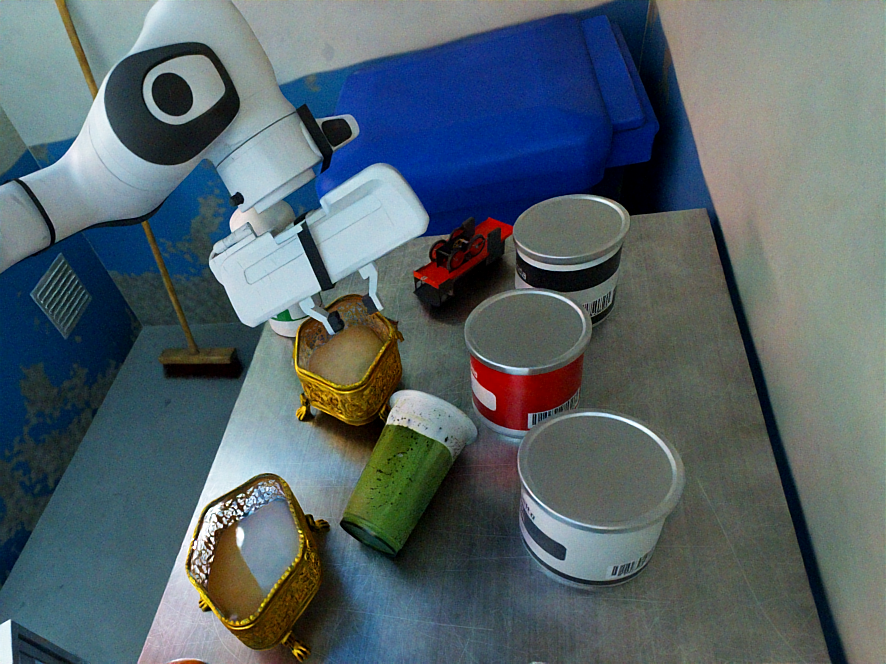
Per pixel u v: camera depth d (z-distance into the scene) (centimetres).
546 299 55.0
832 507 42.7
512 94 96.4
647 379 58.1
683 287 63.5
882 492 36.8
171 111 42.2
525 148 89.4
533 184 93.1
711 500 49.0
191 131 43.0
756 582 44.2
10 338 183.0
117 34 148.7
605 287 60.6
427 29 126.2
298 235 50.9
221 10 45.9
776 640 41.6
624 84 91.3
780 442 51.3
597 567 45.1
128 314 237.4
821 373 44.6
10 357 183.1
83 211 51.8
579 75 94.6
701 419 53.6
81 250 211.5
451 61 111.9
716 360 56.8
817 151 45.9
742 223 61.5
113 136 42.8
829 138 44.1
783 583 43.6
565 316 52.9
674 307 62.3
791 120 50.6
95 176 49.0
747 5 61.3
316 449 67.2
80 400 212.5
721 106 68.9
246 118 47.1
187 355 205.4
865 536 38.5
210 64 43.7
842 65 42.5
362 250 51.1
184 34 44.8
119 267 221.0
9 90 172.6
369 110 111.1
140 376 225.8
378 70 121.5
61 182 50.8
